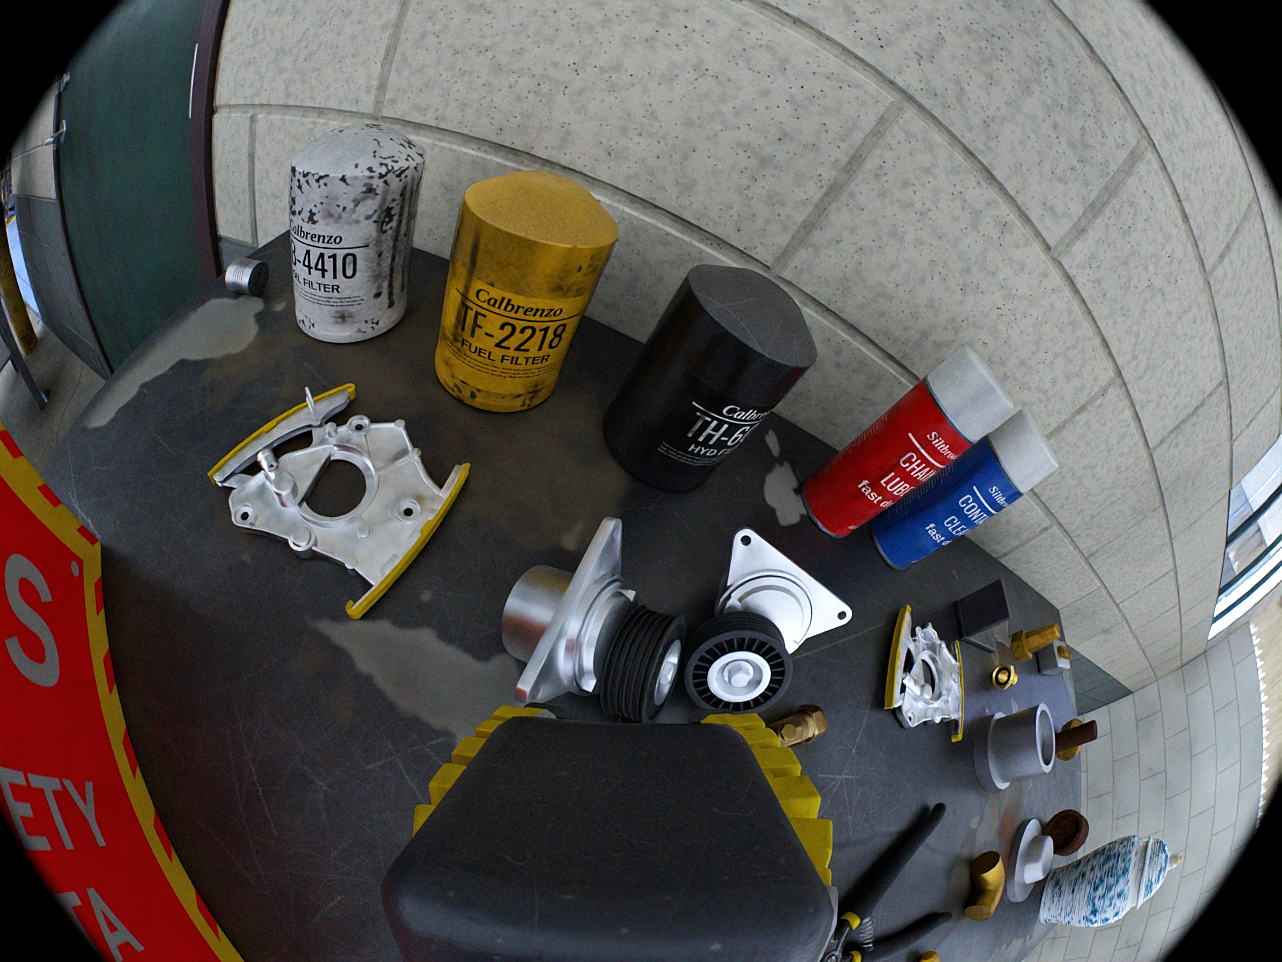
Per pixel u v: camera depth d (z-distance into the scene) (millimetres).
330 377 250
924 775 272
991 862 211
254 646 154
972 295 288
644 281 366
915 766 274
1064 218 194
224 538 170
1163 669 905
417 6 167
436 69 220
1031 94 129
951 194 231
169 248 346
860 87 192
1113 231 170
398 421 248
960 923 186
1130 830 660
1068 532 466
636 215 319
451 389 279
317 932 88
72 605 75
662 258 346
